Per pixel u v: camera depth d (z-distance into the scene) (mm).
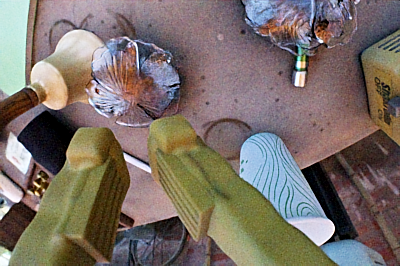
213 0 117
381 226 628
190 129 62
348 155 1102
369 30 109
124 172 64
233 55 141
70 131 210
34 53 146
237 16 122
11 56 137
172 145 58
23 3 105
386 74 94
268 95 160
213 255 1269
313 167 474
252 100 164
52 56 111
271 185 119
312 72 141
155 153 62
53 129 172
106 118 192
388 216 669
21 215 427
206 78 156
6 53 135
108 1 119
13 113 81
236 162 214
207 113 177
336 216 335
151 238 1503
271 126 179
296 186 114
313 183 445
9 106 78
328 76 140
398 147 841
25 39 127
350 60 128
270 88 155
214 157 61
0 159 299
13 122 214
